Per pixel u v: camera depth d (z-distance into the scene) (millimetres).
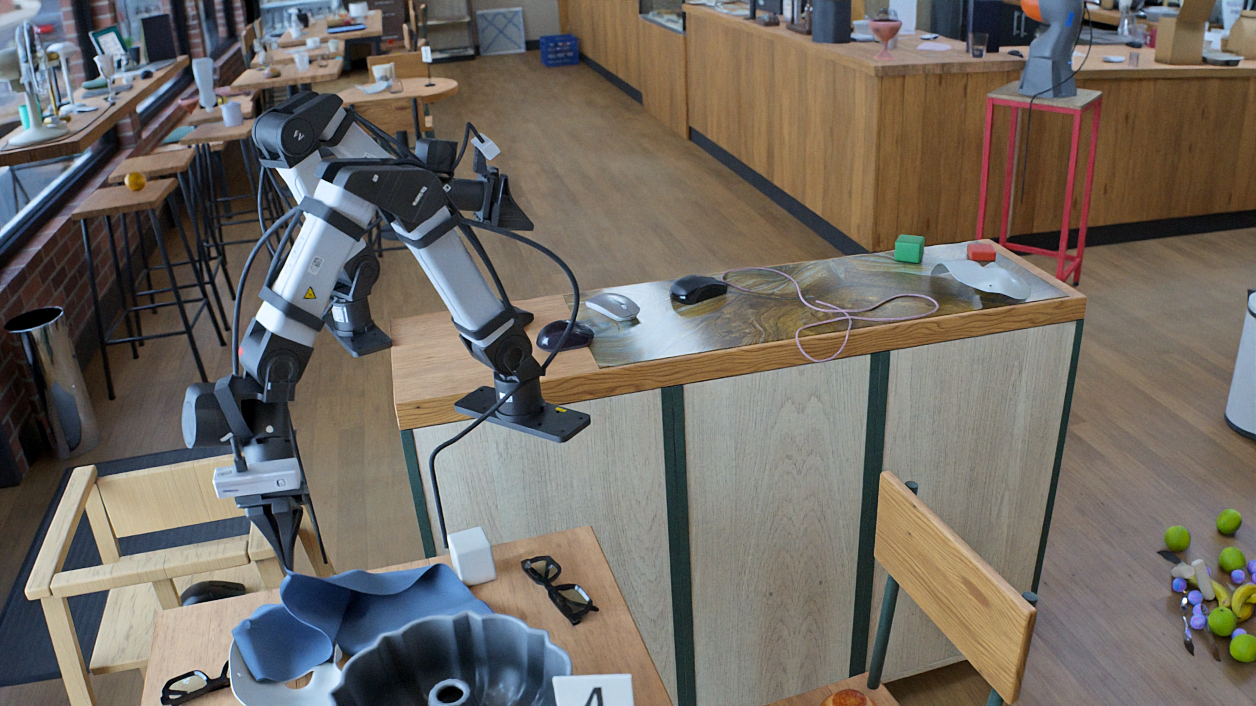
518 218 1766
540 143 6694
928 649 2023
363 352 1566
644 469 1604
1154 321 3853
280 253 1093
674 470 1620
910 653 2010
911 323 1643
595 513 1611
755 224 4984
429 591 1284
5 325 2850
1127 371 3458
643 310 1702
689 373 1549
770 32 4870
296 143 1411
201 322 4038
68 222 3671
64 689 2076
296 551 2585
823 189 4638
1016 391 1784
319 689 1106
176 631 1202
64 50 3256
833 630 1906
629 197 5457
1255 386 2962
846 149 4320
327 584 1221
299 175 1449
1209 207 4776
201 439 1039
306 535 1751
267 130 1407
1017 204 4396
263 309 1084
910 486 1356
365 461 3002
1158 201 4651
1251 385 2974
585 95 8237
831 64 4308
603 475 1584
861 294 1750
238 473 1003
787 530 1755
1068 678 2116
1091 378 3414
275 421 1095
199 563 1328
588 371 1501
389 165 1113
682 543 1692
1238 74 4467
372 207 1087
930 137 4109
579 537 1393
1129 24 5267
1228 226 4891
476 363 1534
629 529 1647
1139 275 4312
